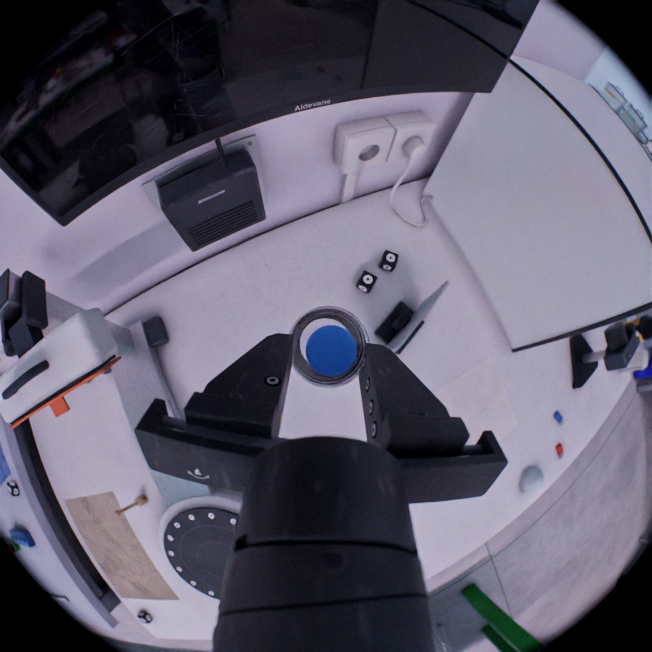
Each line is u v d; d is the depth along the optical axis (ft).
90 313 0.744
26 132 0.282
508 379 1.763
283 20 0.421
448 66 0.717
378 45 0.581
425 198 1.993
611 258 0.833
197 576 1.170
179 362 1.661
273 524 0.202
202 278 1.791
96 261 1.252
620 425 4.163
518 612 2.989
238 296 1.779
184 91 0.510
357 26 0.496
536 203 1.146
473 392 1.729
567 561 3.319
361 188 1.967
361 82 0.722
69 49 0.192
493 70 0.754
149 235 1.358
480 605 2.620
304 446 0.279
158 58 0.377
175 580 1.272
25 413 0.650
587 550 3.346
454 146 1.476
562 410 1.730
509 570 3.379
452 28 0.530
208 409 0.338
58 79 0.240
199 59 0.441
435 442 0.348
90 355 0.702
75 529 1.243
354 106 1.183
